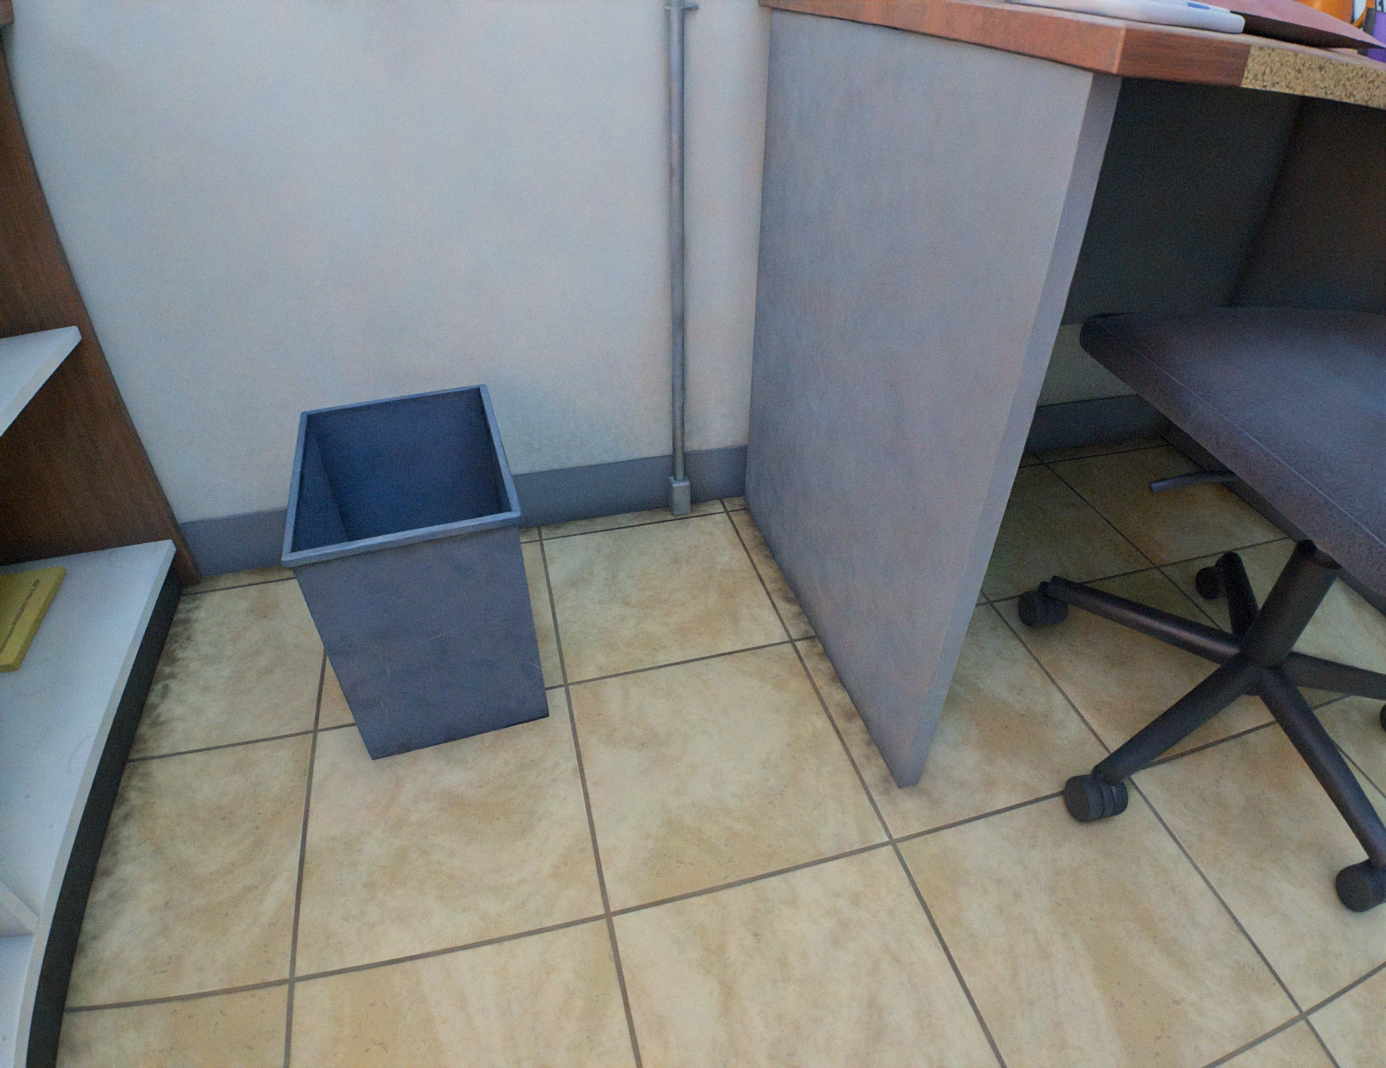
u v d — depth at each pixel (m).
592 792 0.854
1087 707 0.955
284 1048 0.629
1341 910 0.726
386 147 0.865
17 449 0.915
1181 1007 0.663
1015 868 0.784
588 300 1.042
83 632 0.903
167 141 0.792
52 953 0.637
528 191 0.939
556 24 0.836
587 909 0.748
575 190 0.953
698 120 0.941
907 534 0.752
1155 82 1.000
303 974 0.683
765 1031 0.660
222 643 1.019
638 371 1.125
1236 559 1.059
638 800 0.847
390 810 0.829
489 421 0.884
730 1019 0.668
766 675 0.993
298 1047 0.631
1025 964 0.704
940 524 0.689
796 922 0.741
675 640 1.040
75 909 0.694
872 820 0.831
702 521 1.253
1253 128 1.081
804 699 0.963
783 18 0.832
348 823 0.814
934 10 0.548
